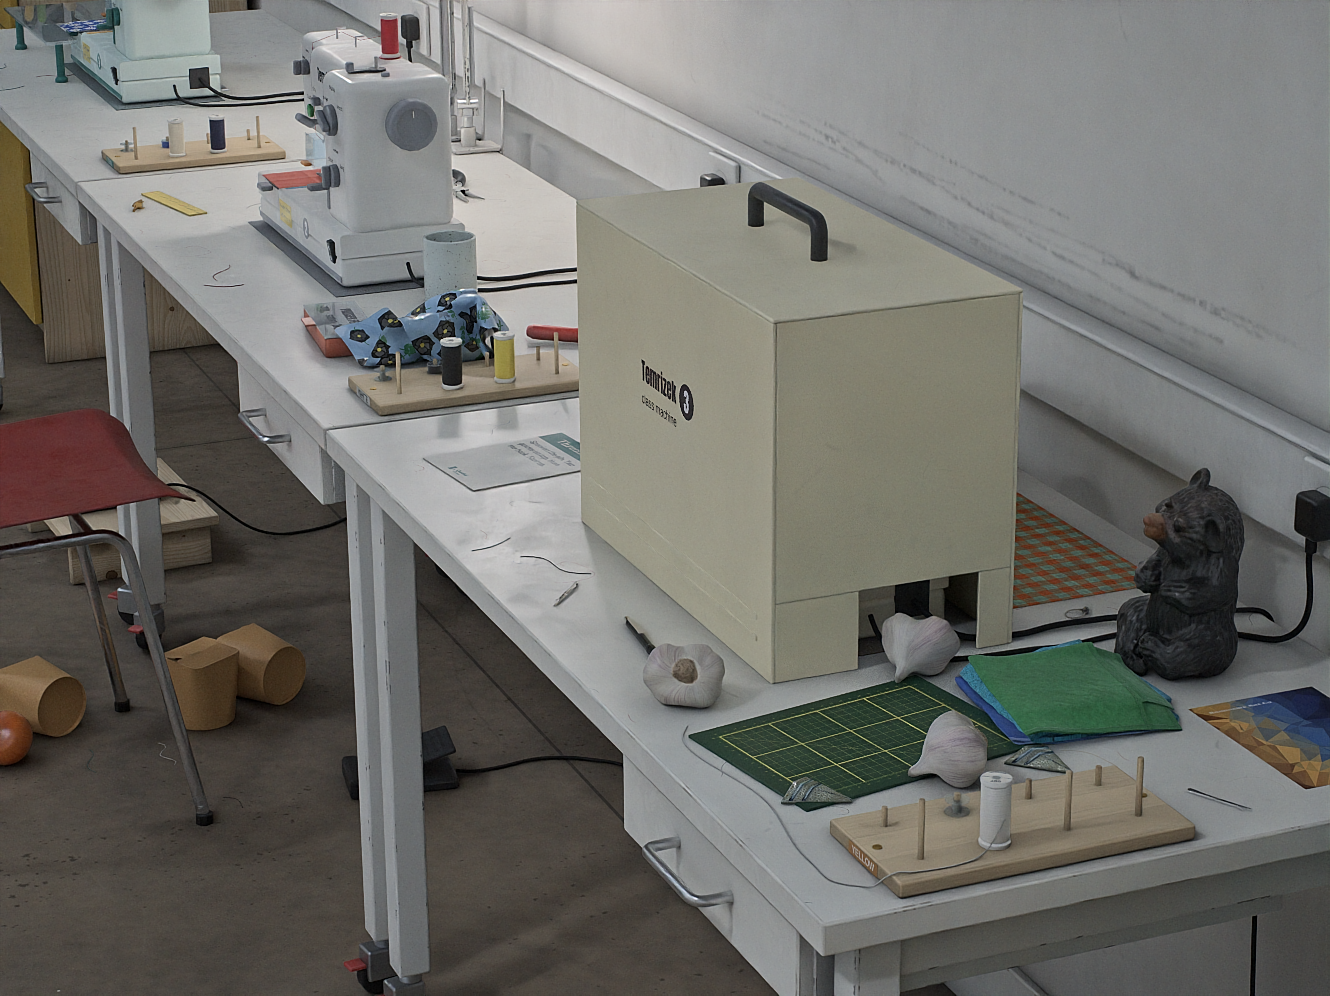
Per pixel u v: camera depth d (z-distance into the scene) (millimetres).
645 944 3769
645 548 2905
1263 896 2429
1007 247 3292
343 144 3856
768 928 2371
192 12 4996
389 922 3538
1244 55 2812
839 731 2554
